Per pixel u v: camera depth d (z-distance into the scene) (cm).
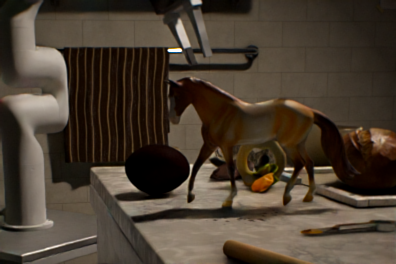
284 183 99.4
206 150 81.4
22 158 153.2
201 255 57.1
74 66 246.3
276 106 77.7
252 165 104.7
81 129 251.1
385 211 76.2
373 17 272.0
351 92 276.5
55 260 140.6
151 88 253.1
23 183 154.3
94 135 251.7
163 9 113.3
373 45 274.3
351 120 278.8
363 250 58.2
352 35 271.9
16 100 151.1
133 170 87.7
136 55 249.1
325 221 70.9
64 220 167.8
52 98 157.6
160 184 87.5
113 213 88.9
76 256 145.7
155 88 252.7
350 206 79.7
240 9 262.0
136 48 249.0
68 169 262.1
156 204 82.6
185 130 267.3
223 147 78.7
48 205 263.4
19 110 150.5
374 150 87.2
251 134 78.2
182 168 88.0
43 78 154.6
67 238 147.4
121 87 249.3
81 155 253.1
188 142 268.5
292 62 269.7
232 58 265.1
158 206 81.2
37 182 155.9
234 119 78.0
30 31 150.8
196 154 270.0
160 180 87.2
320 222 70.5
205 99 77.9
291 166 120.8
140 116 253.8
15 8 148.7
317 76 272.6
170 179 87.5
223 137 78.2
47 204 263.3
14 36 148.9
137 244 68.8
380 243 60.7
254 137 78.3
